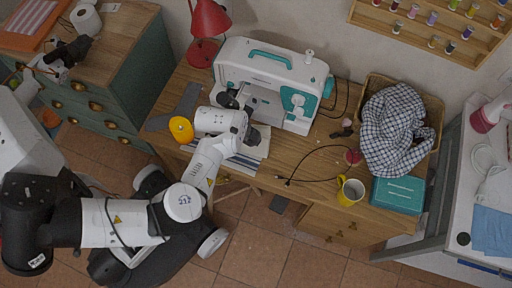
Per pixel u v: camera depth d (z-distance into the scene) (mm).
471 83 1086
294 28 1208
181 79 1311
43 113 2026
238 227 1835
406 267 1756
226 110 777
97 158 1973
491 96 1094
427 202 1411
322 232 1596
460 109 1237
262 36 1315
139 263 1507
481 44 890
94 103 1416
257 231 1829
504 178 1036
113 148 2000
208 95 1284
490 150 1063
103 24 1264
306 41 1250
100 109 1428
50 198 466
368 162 1095
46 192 475
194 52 1337
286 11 1141
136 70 1353
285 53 1015
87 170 1941
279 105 1183
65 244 486
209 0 895
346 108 1274
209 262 1759
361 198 1040
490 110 1018
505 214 976
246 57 1006
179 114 1245
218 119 768
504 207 996
